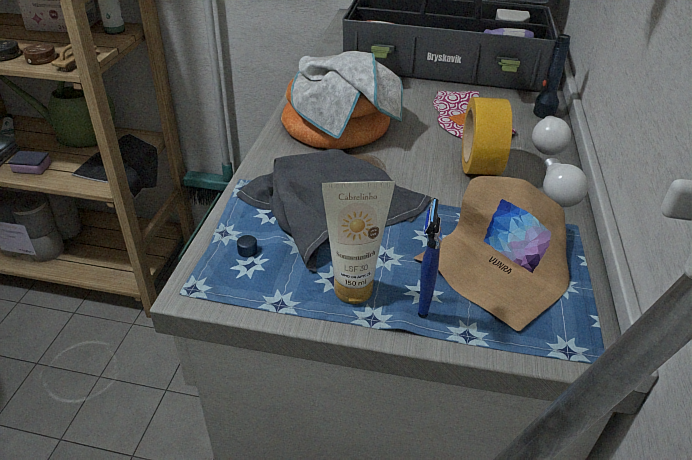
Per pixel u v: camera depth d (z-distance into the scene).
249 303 0.638
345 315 0.629
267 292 0.650
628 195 0.699
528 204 0.701
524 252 0.681
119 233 1.936
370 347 0.596
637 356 0.287
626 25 0.796
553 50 0.943
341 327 0.616
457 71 1.088
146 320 1.768
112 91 1.727
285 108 0.946
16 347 1.669
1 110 1.808
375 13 1.144
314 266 0.685
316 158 0.830
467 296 0.653
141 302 1.827
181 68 1.633
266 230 0.736
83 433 1.460
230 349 0.662
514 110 1.024
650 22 0.699
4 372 1.598
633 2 0.776
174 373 1.617
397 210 0.765
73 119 1.621
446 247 0.708
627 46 0.779
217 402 0.739
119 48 1.419
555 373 0.575
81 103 1.611
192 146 1.797
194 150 1.806
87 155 1.651
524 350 0.596
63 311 1.786
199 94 1.675
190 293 0.648
